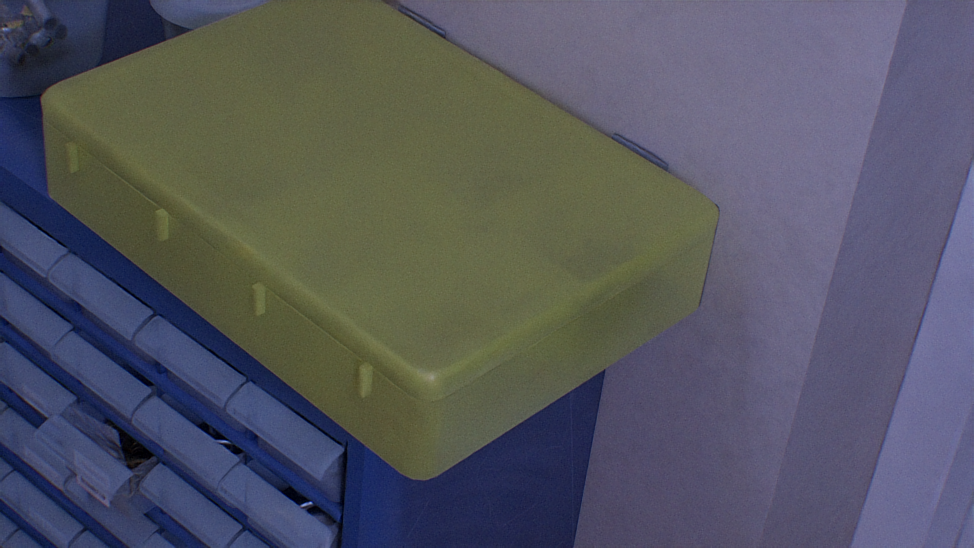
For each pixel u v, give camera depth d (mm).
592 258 674
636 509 847
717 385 774
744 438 775
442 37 800
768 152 701
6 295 812
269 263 656
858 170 673
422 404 622
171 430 754
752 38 685
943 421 812
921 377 811
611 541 871
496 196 701
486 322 639
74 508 870
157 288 728
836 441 800
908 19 637
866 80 654
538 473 805
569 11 749
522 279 662
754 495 784
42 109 731
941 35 664
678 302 719
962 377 794
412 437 632
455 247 673
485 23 790
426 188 701
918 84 671
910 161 703
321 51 773
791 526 813
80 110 719
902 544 860
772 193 708
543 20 763
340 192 694
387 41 785
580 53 755
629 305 689
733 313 750
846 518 864
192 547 803
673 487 821
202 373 722
